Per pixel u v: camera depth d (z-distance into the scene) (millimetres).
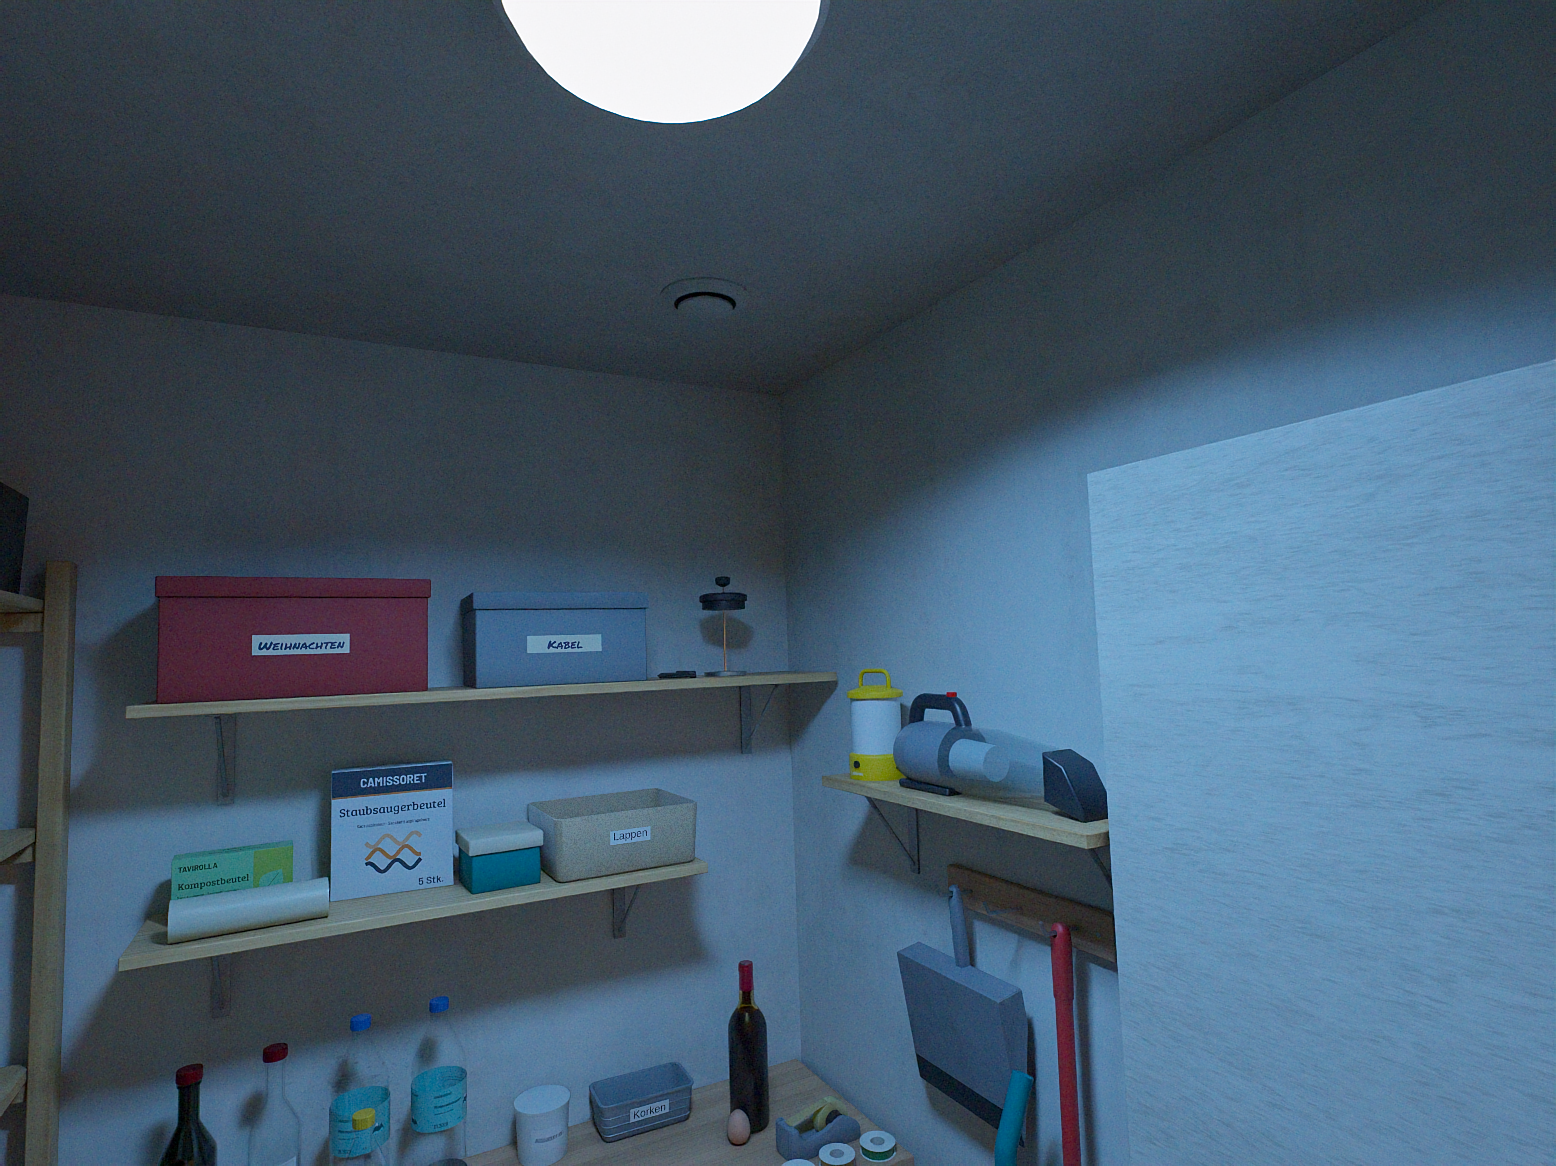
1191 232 1041
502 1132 1562
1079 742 1188
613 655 1526
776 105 926
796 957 1880
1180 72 893
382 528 1551
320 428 1517
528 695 1427
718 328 1557
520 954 1603
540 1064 1603
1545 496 649
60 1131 1269
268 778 1434
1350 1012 766
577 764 1685
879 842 1611
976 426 1381
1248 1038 848
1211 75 900
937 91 911
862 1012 1656
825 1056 1776
